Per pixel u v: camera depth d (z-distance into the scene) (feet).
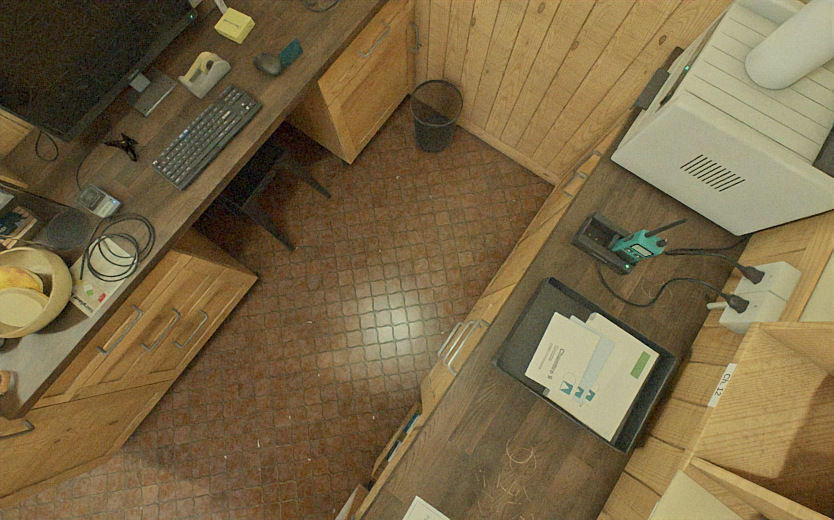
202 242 4.838
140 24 2.973
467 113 5.751
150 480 5.083
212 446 5.170
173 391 5.330
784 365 1.423
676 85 2.342
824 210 2.110
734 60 2.281
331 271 5.686
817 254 2.096
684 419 2.217
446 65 5.089
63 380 3.286
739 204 2.437
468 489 2.379
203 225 5.848
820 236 2.155
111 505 5.020
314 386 5.335
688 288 2.644
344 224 5.840
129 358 3.914
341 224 5.841
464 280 5.643
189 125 3.374
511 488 2.379
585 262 2.687
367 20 3.754
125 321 3.513
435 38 4.771
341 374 5.364
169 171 3.280
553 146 5.144
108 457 4.746
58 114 2.864
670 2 2.834
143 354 4.047
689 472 1.347
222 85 3.532
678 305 2.619
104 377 3.749
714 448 1.363
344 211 5.889
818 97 2.224
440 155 6.080
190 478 5.090
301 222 5.855
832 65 2.270
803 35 1.933
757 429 1.376
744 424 1.380
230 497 5.035
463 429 2.455
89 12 2.651
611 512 2.270
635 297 2.632
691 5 2.768
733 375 1.417
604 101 3.982
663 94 2.543
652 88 2.717
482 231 5.810
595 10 3.231
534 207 5.885
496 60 4.441
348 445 5.164
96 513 5.005
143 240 3.214
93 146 3.405
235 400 5.298
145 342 3.985
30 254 3.069
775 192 2.202
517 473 2.397
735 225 2.611
